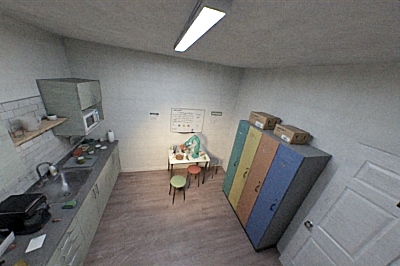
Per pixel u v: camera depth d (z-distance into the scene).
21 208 1.082
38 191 1.559
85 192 1.627
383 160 1.074
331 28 0.682
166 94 2.773
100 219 2.081
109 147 2.589
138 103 2.701
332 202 1.384
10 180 1.032
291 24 0.697
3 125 0.980
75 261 1.452
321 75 1.584
